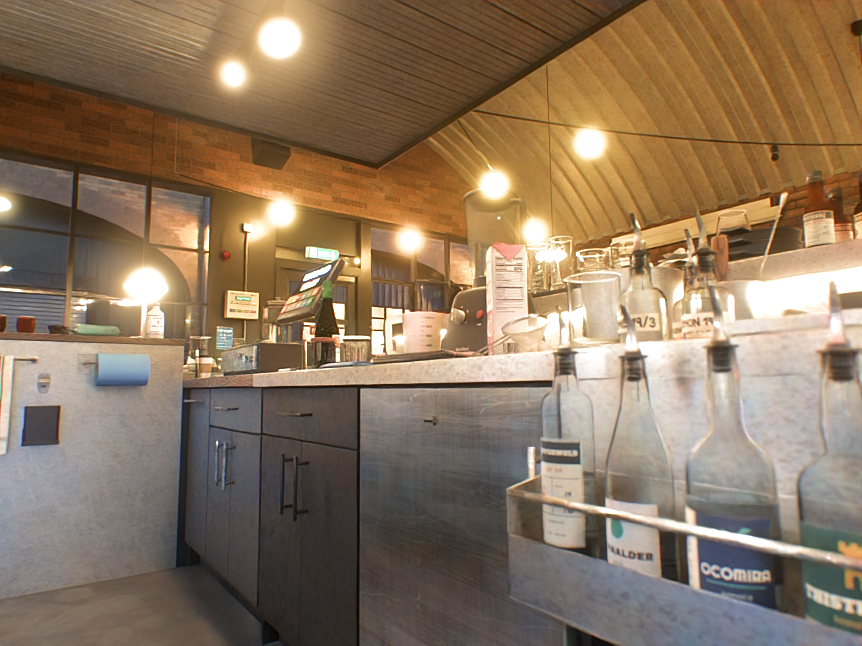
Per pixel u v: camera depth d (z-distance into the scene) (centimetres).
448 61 245.4
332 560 137.6
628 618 55.7
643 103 532.2
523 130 618.3
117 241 486.2
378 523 119.5
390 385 135.1
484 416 94.0
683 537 62.3
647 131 550.3
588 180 636.7
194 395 257.3
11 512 222.2
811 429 53.3
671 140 548.1
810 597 45.4
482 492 93.4
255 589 179.6
